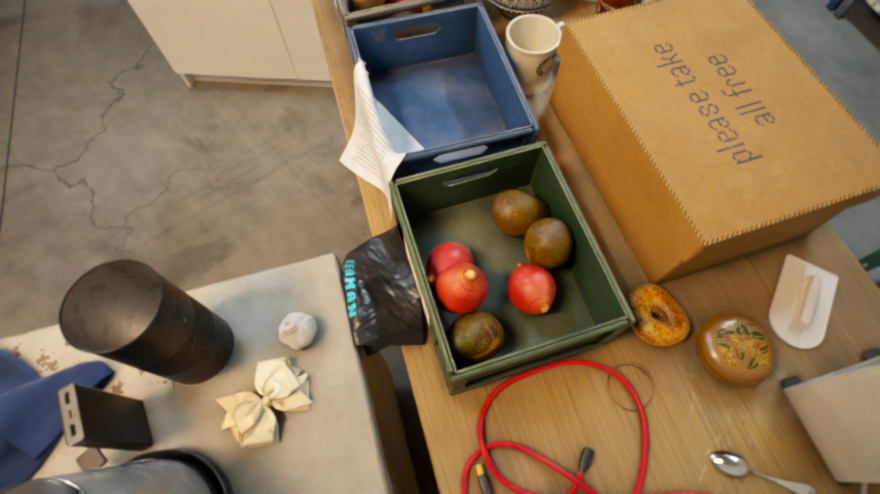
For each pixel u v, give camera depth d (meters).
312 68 1.887
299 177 1.858
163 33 1.771
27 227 1.753
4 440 0.601
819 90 0.712
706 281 0.766
